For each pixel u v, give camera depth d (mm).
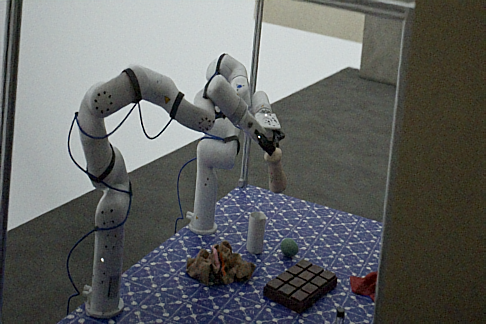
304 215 3206
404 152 1092
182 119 2234
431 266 1083
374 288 2602
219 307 2336
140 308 2254
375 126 8988
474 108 1054
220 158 2837
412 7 1447
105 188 2168
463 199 1064
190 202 5686
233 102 2314
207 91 2308
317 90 10485
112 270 2178
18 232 4731
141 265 2522
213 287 2455
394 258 1102
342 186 6629
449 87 1066
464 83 1058
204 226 2856
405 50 1448
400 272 1100
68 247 4643
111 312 2184
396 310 1104
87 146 2142
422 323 1090
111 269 2176
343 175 6940
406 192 1093
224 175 6405
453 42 1062
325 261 2790
